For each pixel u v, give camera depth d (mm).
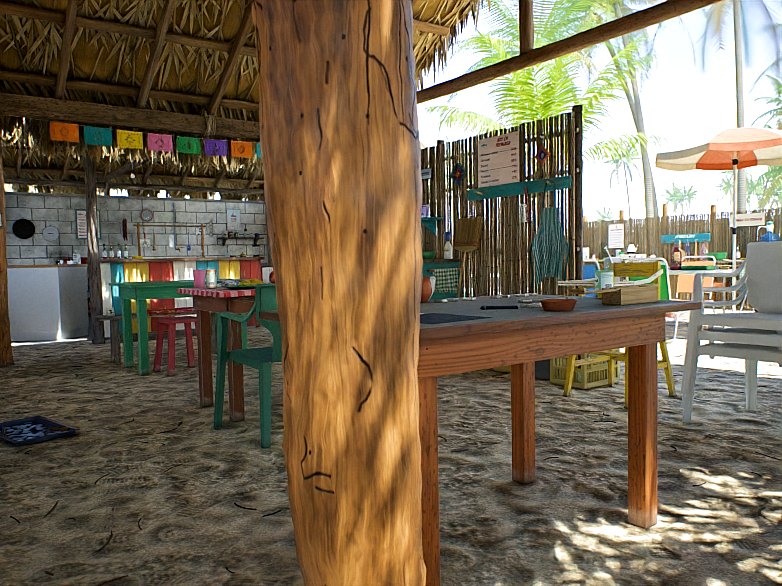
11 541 2170
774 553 1979
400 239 885
